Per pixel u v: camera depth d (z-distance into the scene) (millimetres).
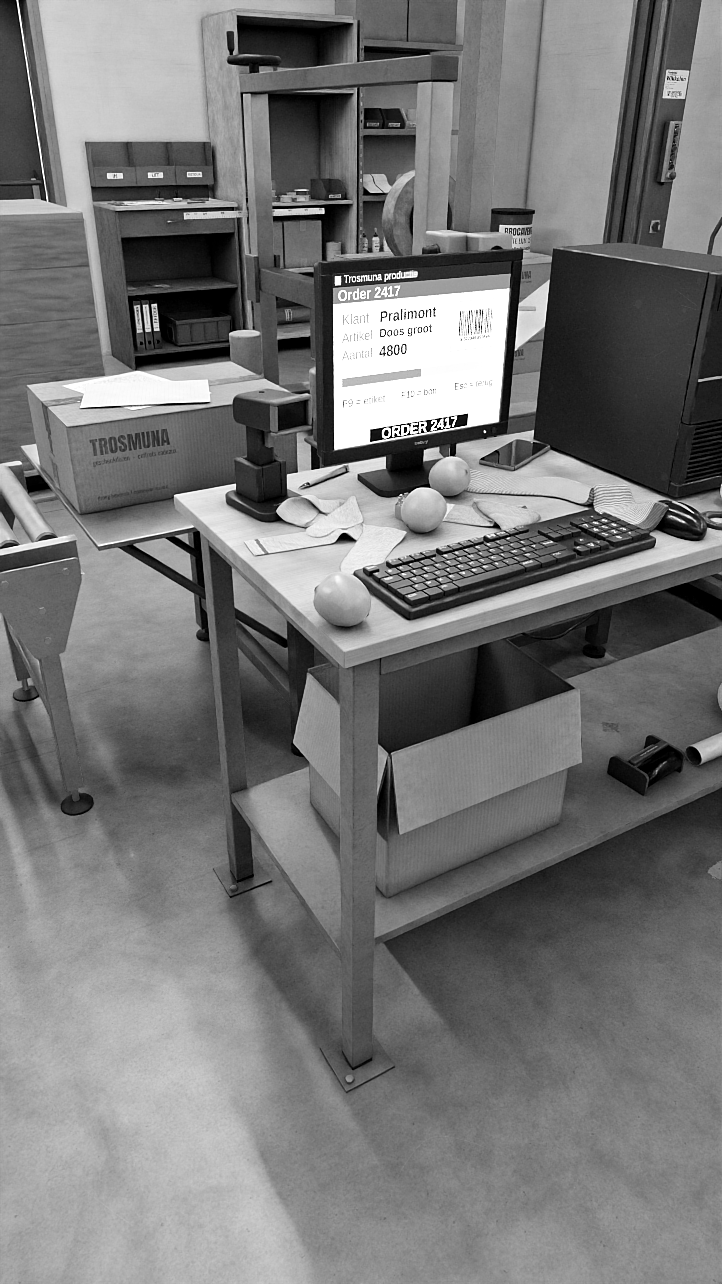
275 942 1769
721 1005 1648
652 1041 1582
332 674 1633
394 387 1473
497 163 7141
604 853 1993
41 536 1824
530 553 1258
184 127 5890
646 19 4758
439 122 1673
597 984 1687
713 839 2034
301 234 6169
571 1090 1500
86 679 2606
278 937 1780
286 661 2701
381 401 1472
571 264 1577
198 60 5761
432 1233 1305
